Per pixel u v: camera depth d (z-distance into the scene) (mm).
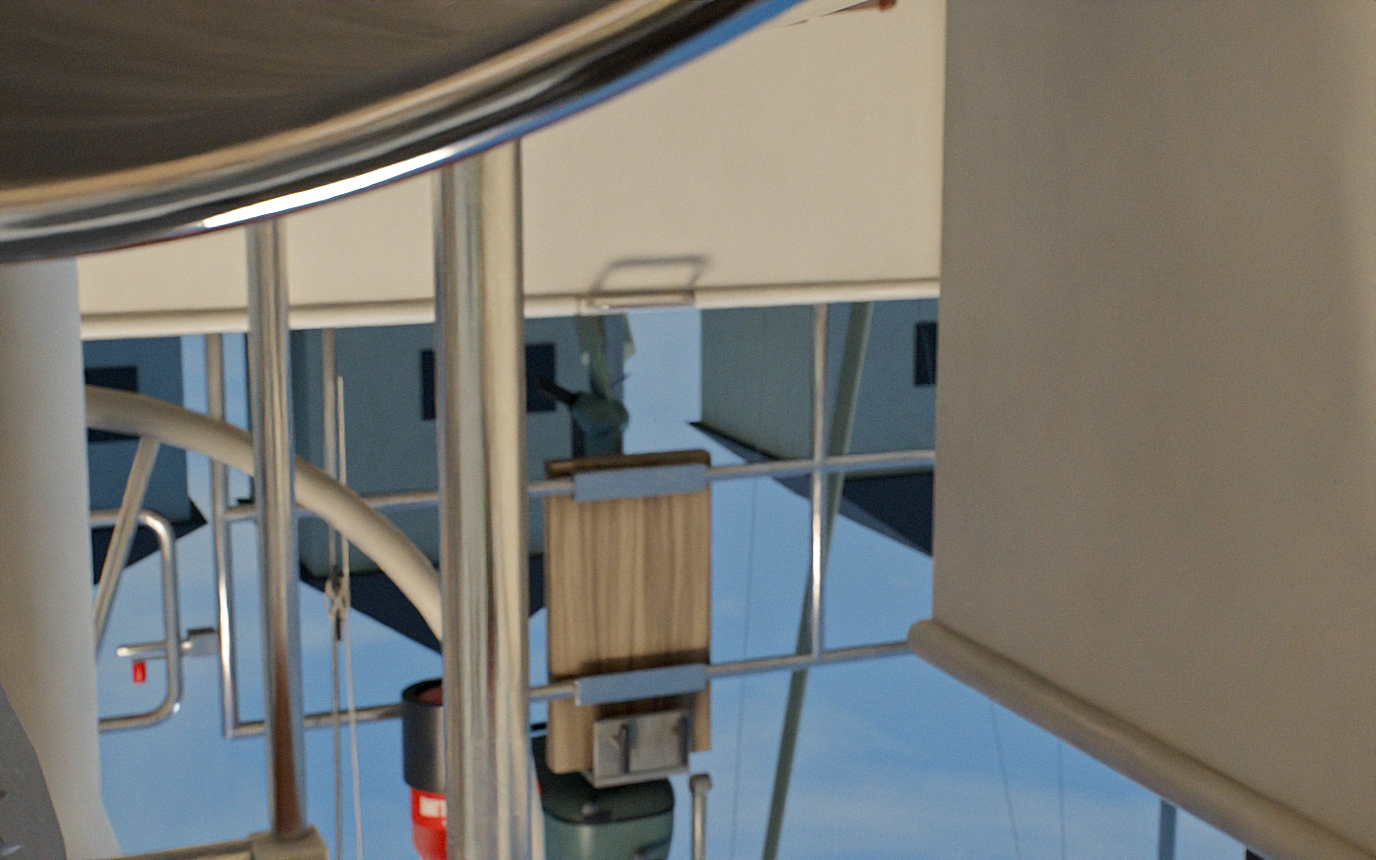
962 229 896
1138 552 784
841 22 2352
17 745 93
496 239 511
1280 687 707
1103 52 783
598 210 2275
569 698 2819
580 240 2273
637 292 2310
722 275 2348
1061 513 835
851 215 2400
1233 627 730
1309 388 682
